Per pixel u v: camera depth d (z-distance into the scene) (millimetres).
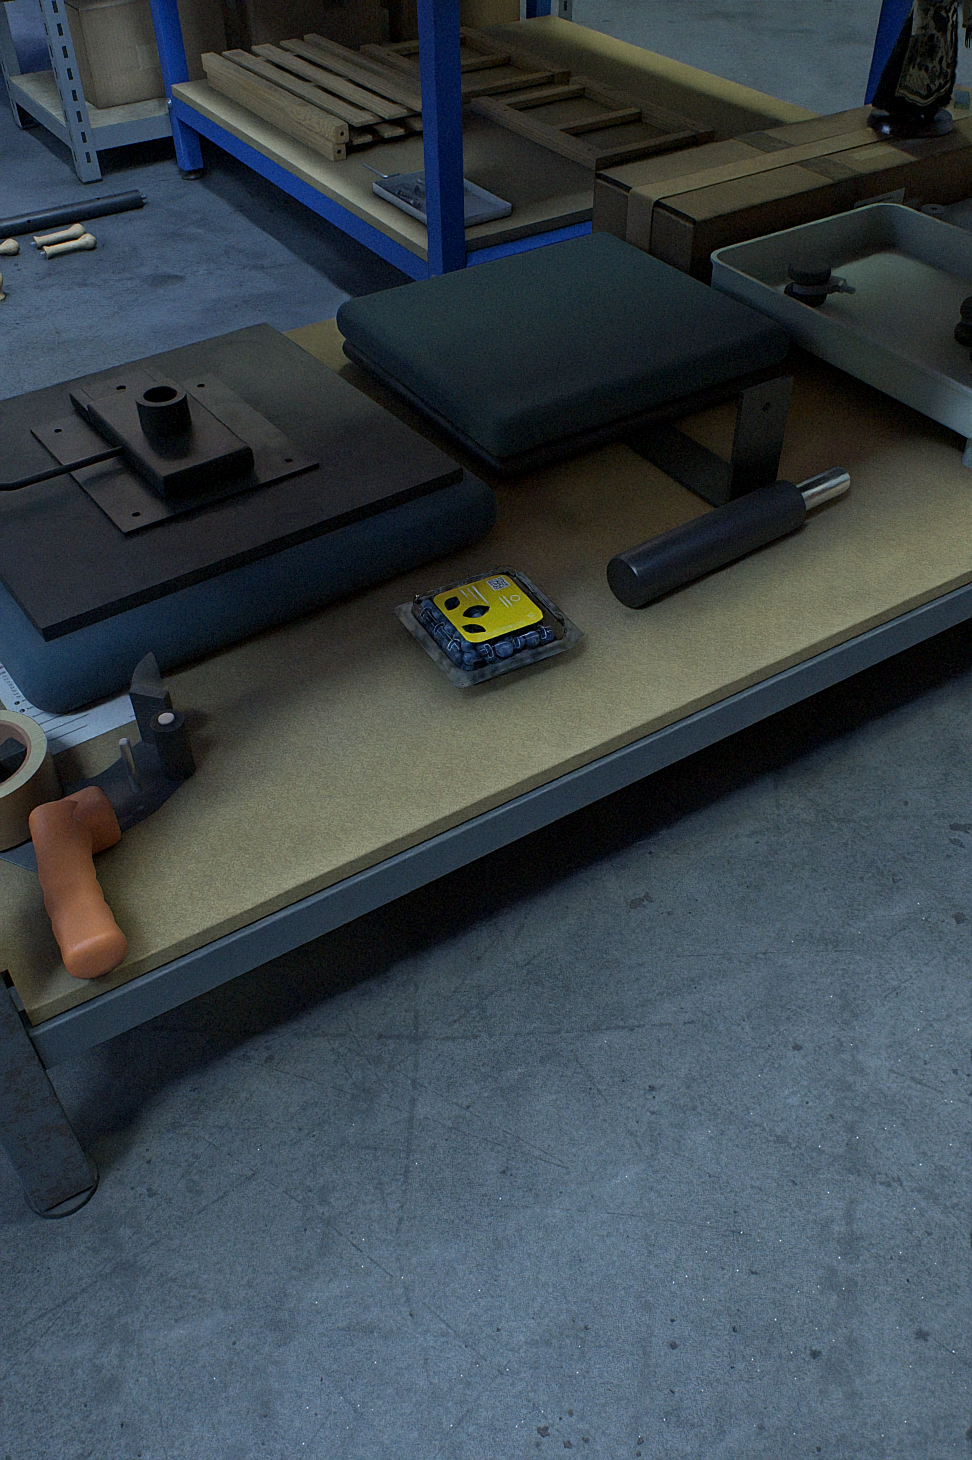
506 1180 944
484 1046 1030
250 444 1161
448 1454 807
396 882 927
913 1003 1056
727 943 1104
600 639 1070
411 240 1818
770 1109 985
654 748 1013
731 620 1087
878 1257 898
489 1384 838
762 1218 920
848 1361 846
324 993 1071
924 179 1623
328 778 951
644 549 1083
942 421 1255
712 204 1490
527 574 1141
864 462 1276
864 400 1370
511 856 1182
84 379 1267
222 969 875
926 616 1133
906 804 1225
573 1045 1030
